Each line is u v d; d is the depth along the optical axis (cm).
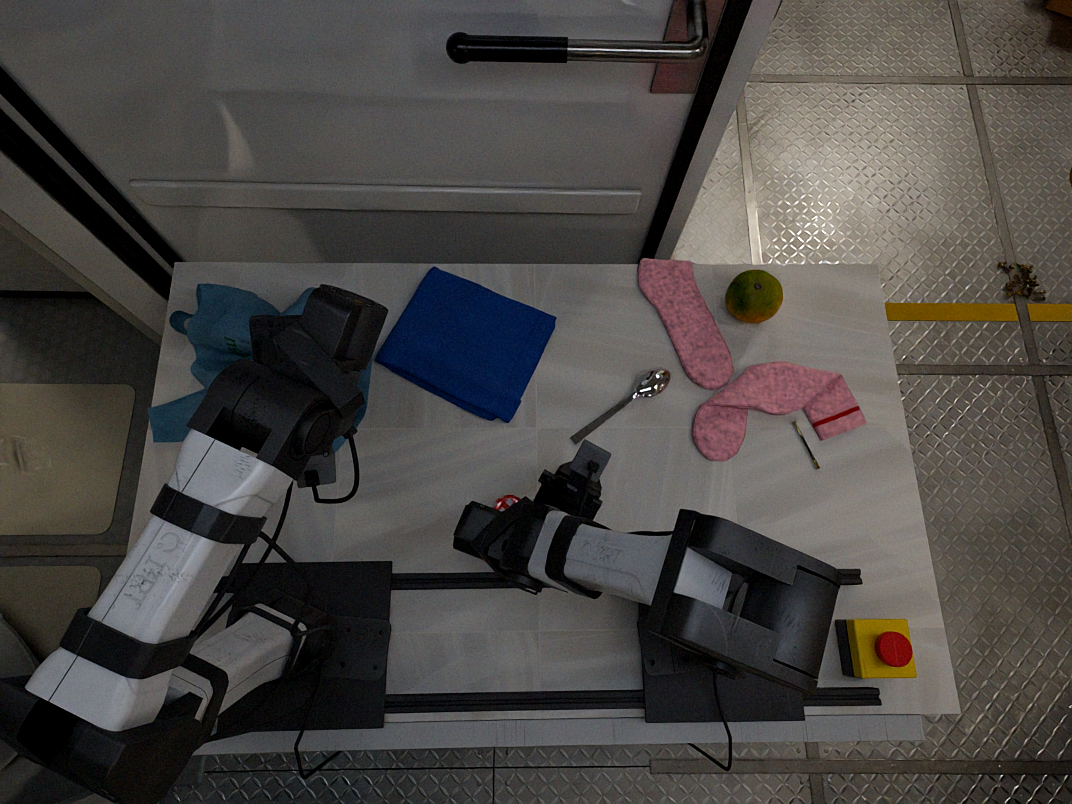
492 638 89.0
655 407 99.2
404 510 93.6
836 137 199.3
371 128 98.9
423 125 98.3
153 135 100.6
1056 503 168.7
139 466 164.5
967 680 155.8
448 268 104.9
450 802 145.3
